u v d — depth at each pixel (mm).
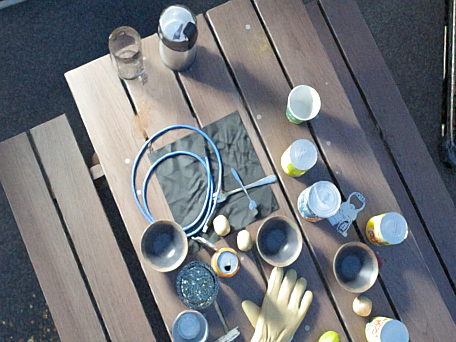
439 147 2285
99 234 1694
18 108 2167
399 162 1840
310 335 1422
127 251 2114
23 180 1699
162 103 1491
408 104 2347
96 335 1641
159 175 1454
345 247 1425
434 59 2398
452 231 1817
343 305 1445
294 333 1419
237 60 1536
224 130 1495
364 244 1425
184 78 1510
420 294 1472
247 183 1475
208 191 1454
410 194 1832
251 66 1537
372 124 1854
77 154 1731
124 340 1647
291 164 1404
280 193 1481
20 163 1707
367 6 2410
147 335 1656
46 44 2226
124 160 1452
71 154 1729
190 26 1331
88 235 1690
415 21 2422
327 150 1517
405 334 1348
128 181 1444
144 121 1476
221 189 1465
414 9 2432
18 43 2214
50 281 1654
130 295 1672
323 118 1532
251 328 1410
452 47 2287
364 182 1512
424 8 2438
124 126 1469
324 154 1517
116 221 2129
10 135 2145
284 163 1462
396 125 1863
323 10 1915
